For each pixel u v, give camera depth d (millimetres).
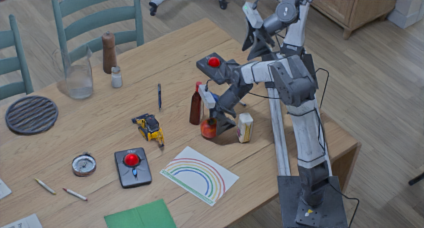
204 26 2574
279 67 1756
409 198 2949
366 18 3709
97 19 2608
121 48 3610
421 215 2882
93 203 1928
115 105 2230
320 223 1874
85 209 1911
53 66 3474
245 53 2467
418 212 2894
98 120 2174
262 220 2822
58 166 2023
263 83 2350
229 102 2042
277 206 2881
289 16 1788
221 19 3849
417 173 3060
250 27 1906
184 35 2527
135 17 2689
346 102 3389
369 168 3068
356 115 3323
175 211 1923
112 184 1983
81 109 2208
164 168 2038
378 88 3481
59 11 2455
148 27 3758
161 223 1887
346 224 1876
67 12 2498
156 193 1967
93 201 1933
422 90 3489
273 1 4011
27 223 1857
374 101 3406
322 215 1895
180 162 2059
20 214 1885
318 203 1896
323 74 3540
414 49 3743
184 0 3970
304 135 1792
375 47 3736
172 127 2169
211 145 2120
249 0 4005
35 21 3748
